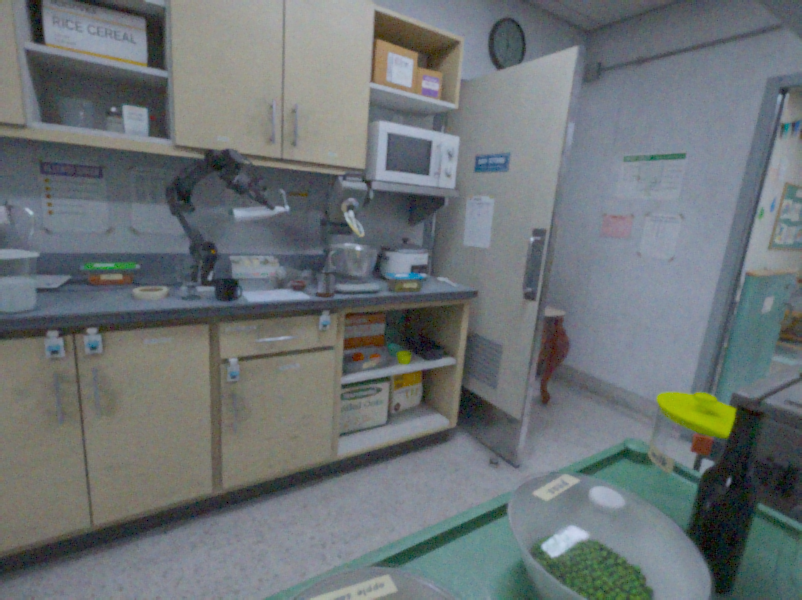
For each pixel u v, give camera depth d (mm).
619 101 2840
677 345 2608
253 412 1635
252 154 1674
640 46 2708
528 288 1995
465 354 2446
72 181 1651
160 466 1490
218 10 1505
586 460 697
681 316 2581
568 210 3219
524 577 481
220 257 1988
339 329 1782
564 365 3311
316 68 1733
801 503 794
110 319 1285
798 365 1080
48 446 1295
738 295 4243
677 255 2583
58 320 1216
